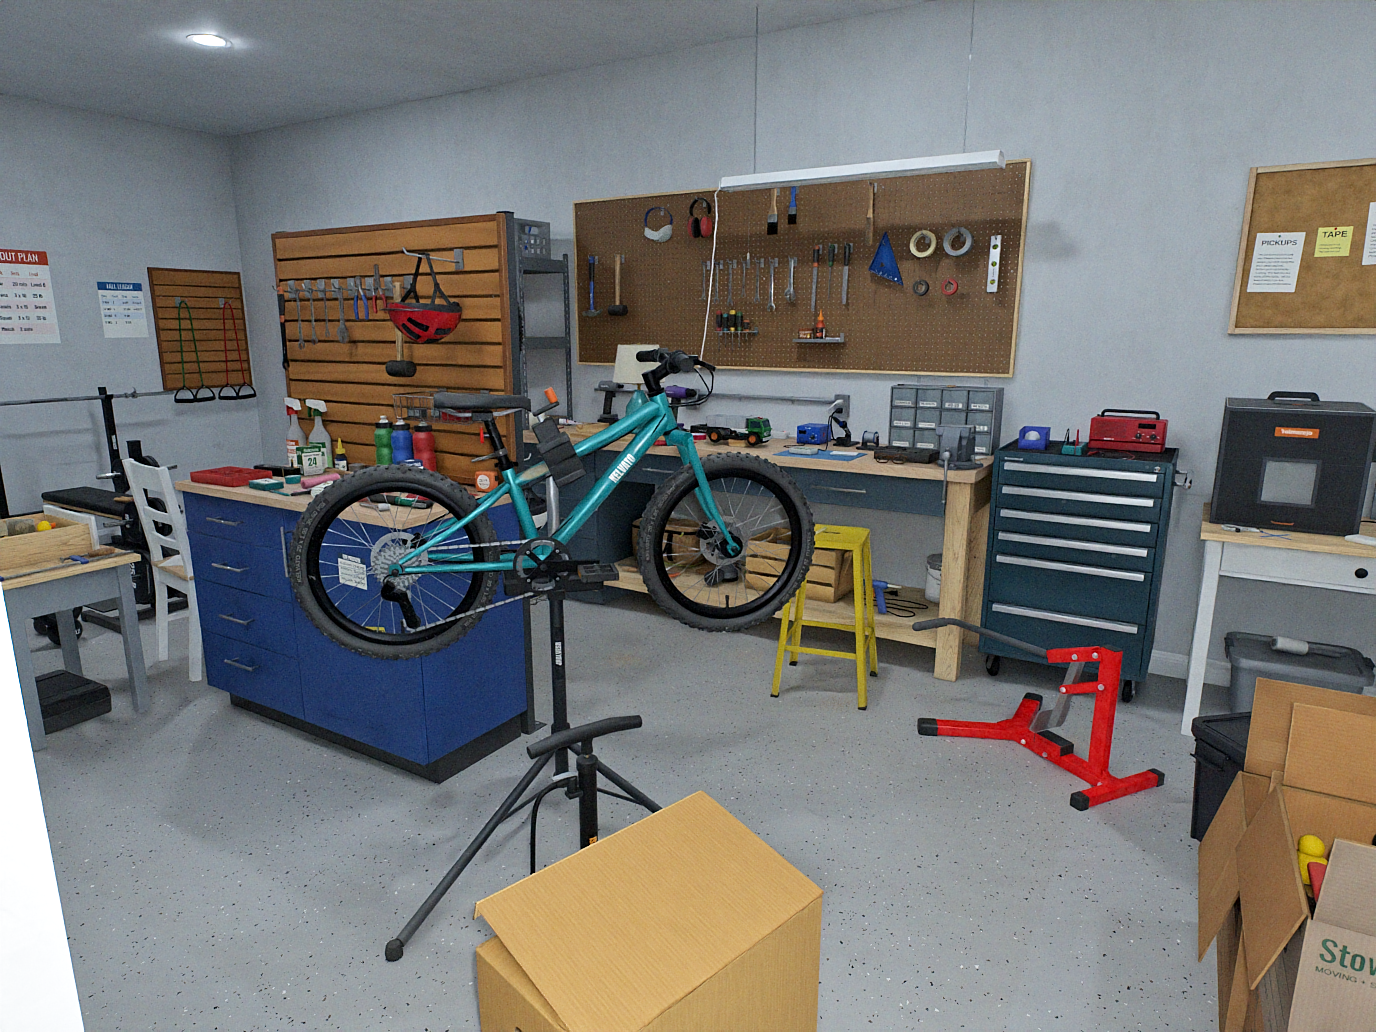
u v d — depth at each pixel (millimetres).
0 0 3622
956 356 3830
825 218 4020
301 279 3285
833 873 2329
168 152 5900
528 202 4931
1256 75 3116
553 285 4951
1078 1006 1874
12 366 5278
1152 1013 1855
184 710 3314
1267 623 3425
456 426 2981
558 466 2150
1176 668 3616
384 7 3701
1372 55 2943
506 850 2431
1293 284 3164
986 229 3665
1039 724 2918
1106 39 3332
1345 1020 1210
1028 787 2762
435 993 1911
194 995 1905
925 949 2045
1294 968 1252
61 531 3129
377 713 2768
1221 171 3223
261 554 2939
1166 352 3428
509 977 1282
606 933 1316
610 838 1499
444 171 5215
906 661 3797
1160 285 3395
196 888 2267
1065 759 2863
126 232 5735
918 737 3097
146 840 2478
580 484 4394
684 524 4476
